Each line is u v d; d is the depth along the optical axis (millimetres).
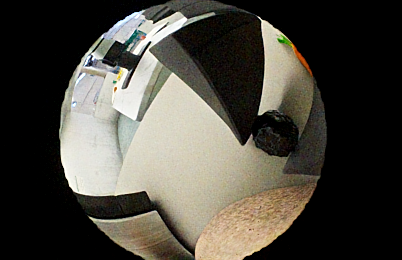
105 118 3044
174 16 1622
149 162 150
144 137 166
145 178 154
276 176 58
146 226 81
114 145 2724
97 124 2616
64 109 941
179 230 102
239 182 75
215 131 94
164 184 125
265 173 64
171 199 116
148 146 155
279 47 53
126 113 222
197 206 94
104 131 2721
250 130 66
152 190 141
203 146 100
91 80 8048
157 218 101
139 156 171
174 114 129
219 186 85
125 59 222
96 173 1657
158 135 143
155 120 152
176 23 186
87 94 6371
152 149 148
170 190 118
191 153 107
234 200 74
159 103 152
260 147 57
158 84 195
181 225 101
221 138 90
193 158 105
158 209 130
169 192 119
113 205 75
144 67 210
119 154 2655
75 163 1181
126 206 87
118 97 334
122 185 233
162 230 89
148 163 151
